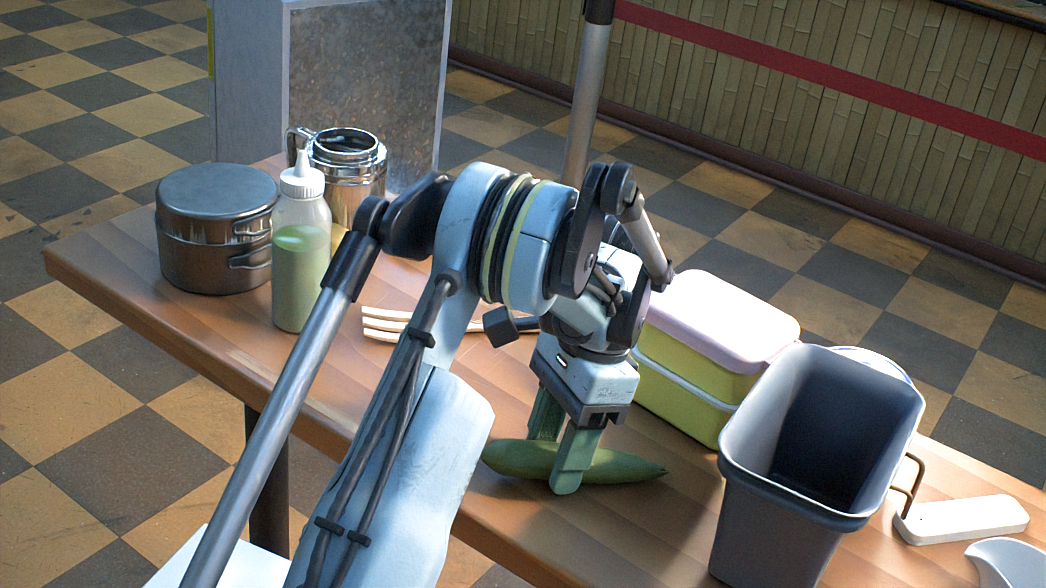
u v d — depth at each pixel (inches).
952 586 34.58
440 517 18.16
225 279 44.09
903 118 137.66
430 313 18.79
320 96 98.67
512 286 19.66
